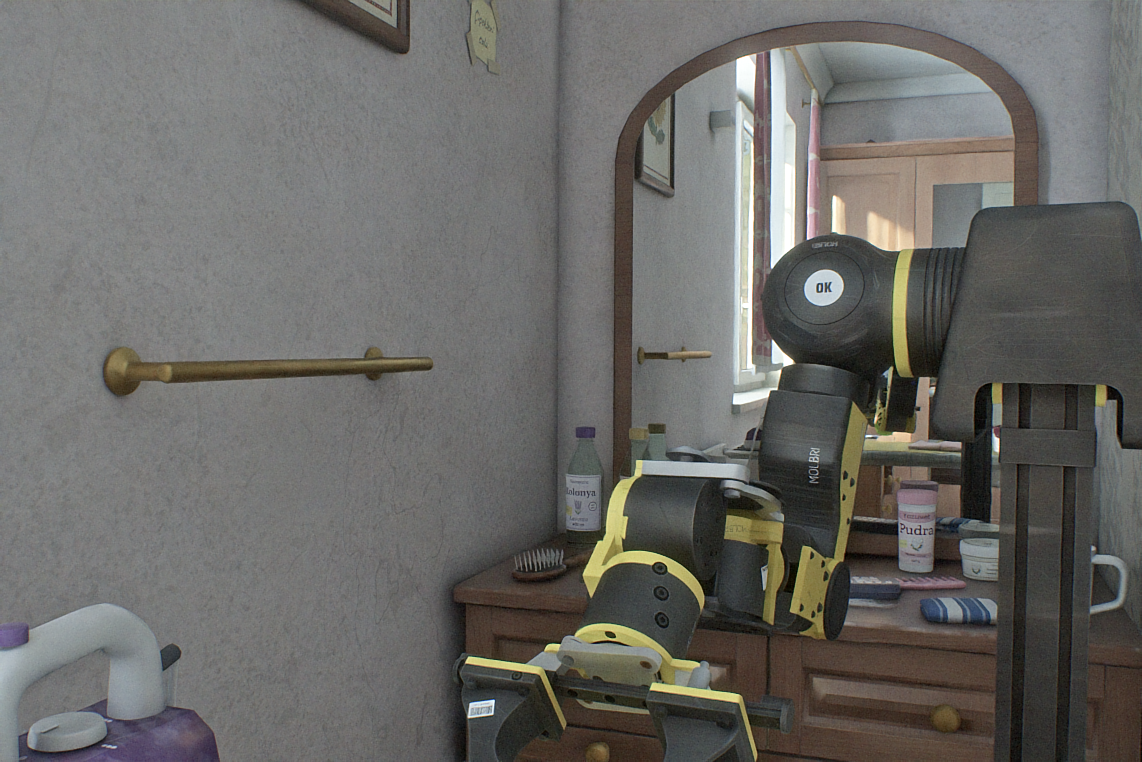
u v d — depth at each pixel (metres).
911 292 0.747
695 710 0.461
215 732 1.012
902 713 1.276
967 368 0.720
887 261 0.766
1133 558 1.286
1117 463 1.420
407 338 1.361
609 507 0.583
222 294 1.012
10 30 0.775
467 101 1.517
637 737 1.393
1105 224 0.679
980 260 0.714
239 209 1.033
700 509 0.567
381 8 1.262
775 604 0.680
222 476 1.017
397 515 1.345
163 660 0.665
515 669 0.506
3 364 0.776
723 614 0.604
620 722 1.401
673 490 0.573
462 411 1.520
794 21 1.725
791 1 1.725
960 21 1.637
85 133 0.846
